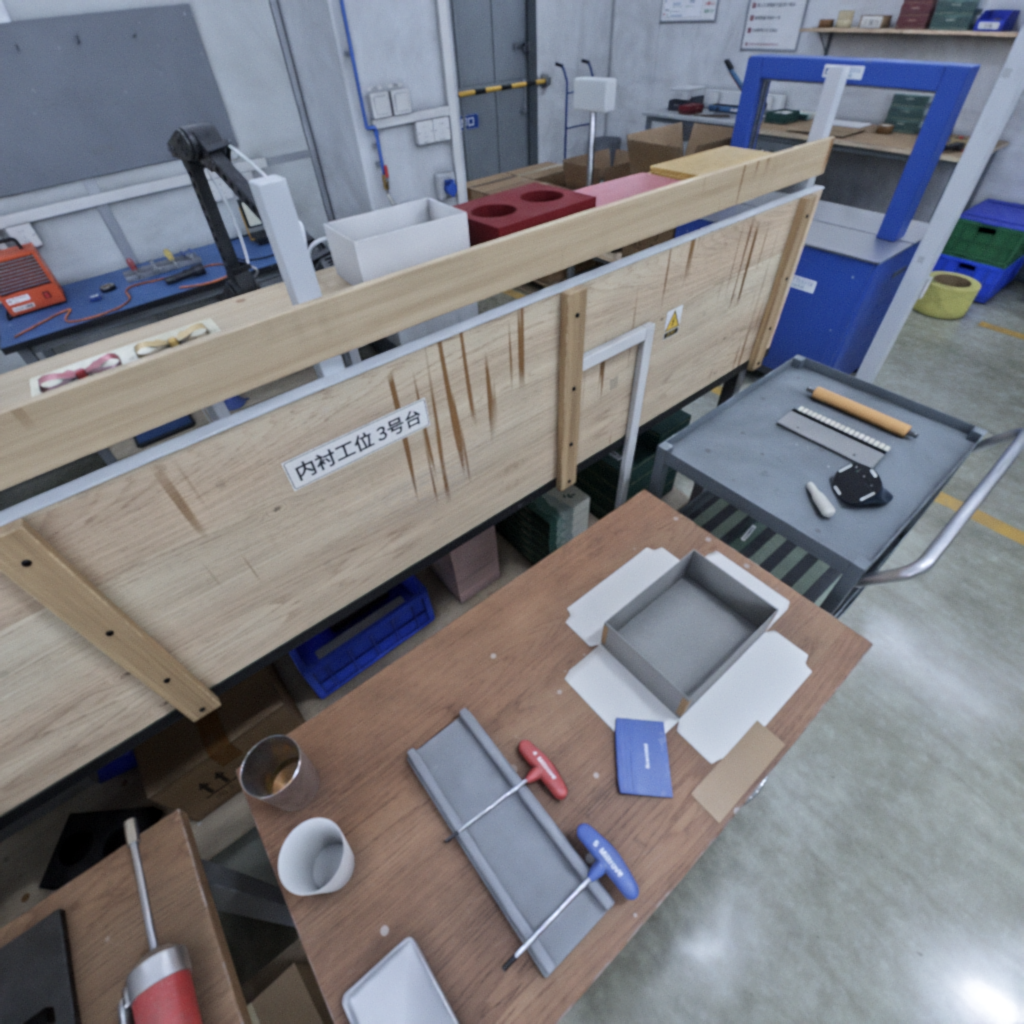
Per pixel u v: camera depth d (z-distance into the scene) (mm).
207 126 1138
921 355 2830
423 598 1465
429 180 2420
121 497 539
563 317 807
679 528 977
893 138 3302
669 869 598
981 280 3183
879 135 3382
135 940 573
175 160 2179
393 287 612
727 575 814
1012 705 1455
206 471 584
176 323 671
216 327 651
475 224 767
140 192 2143
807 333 2324
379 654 1469
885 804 1302
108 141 1998
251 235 2384
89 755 696
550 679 777
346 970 548
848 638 795
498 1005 521
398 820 652
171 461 553
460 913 579
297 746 654
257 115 2273
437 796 650
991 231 3425
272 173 2435
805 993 1059
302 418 626
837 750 1404
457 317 2965
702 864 1239
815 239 2158
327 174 2529
